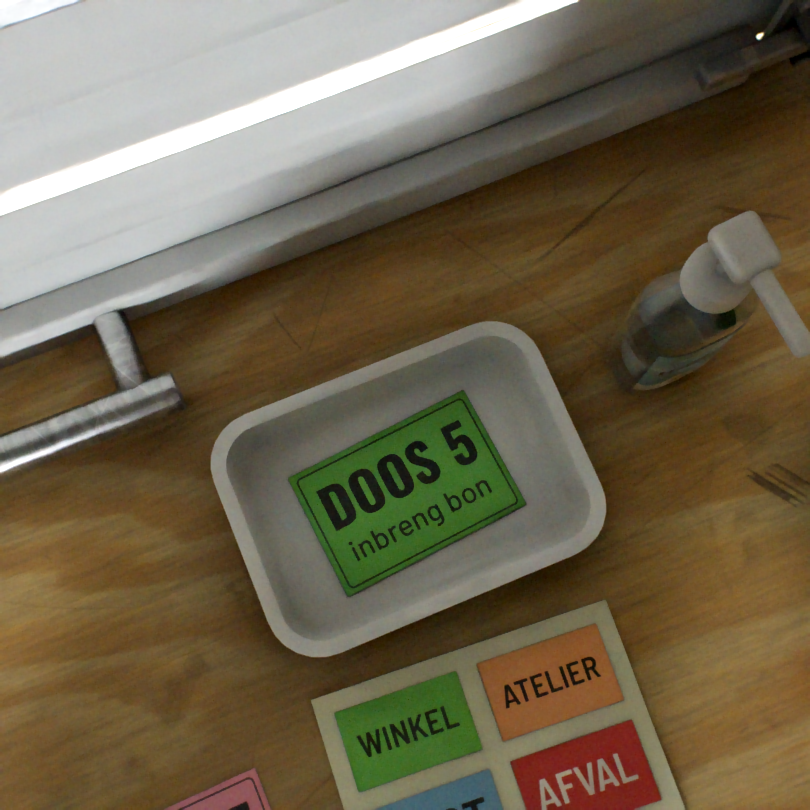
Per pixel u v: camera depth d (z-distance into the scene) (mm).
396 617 600
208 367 659
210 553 636
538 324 666
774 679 625
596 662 624
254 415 622
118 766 612
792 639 630
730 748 618
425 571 631
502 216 680
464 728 616
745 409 657
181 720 618
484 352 646
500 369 652
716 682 625
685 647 628
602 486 646
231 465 622
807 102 696
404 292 669
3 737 615
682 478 648
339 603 627
